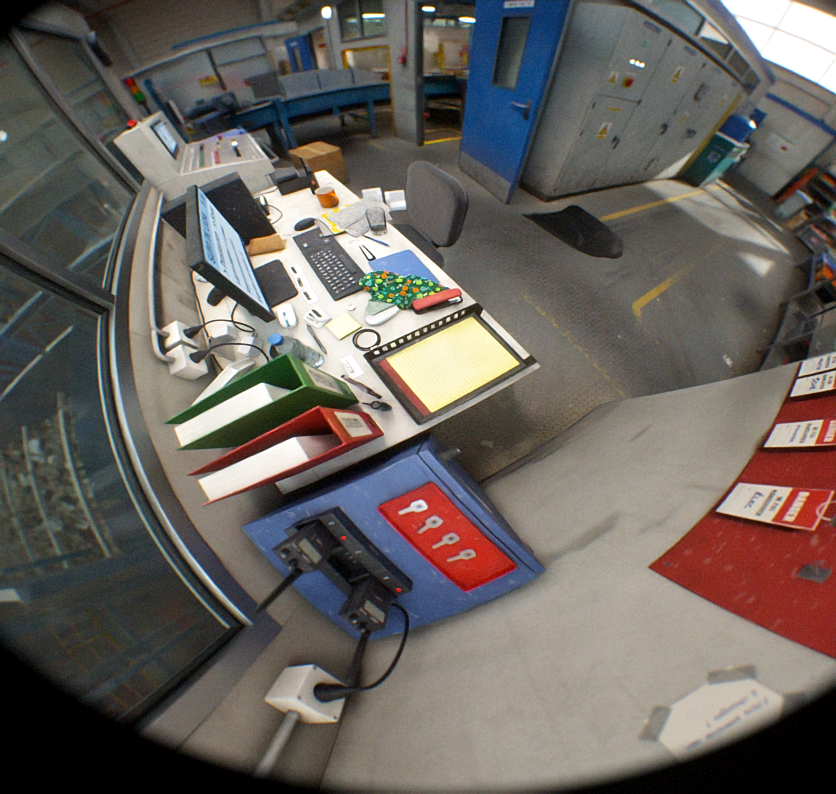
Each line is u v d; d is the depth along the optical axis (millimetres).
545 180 1980
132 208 562
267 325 757
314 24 1517
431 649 210
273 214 994
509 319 1623
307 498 457
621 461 660
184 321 660
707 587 138
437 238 1135
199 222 442
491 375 704
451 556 350
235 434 400
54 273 230
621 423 949
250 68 1183
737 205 2878
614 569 274
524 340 1566
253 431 439
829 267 1626
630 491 488
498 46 891
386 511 386
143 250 568
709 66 732
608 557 313
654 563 237
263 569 294
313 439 407
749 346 1626
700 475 378
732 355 1580
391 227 950
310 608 272
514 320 1622
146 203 646
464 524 380
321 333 752
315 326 752
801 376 360
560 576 320
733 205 2839
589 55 774
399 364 709
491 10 626
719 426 481
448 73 2458
